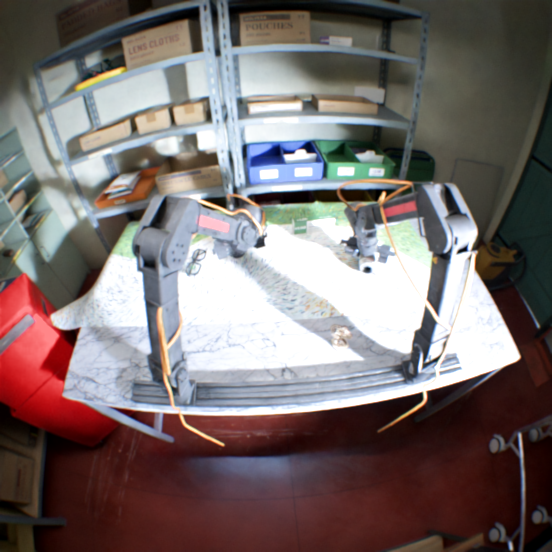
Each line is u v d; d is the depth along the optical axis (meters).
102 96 1.108
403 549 0.702
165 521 0.906
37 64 0.553
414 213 0.449
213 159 1.504
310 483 1.095
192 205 0.399
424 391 0.543
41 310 0.694
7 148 1.058
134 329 0.738
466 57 1.021
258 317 0.763
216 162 1.523
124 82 1.084
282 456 1.205
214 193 1.312
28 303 0.608
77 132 1.233
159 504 0.972
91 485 0.968
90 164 1.438
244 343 0.709
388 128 1.496
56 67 0.841
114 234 1.935
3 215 1.109
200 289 0.837
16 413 0.621
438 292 0.437
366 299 0.793
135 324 0.749
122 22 0.571
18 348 0.604
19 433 0.845
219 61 1.104
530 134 1.336
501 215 1.977
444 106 1.333
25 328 0.614
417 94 0.963
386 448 1.190
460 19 0.815
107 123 1.146
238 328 0.741
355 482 1.079
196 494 1.040
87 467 1.043
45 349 0.710
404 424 1.272
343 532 0.888
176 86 1.186
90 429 1.027
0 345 0.534
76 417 0.922
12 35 0.498
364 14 0.898
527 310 1.699
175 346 0.479
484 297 0.773
